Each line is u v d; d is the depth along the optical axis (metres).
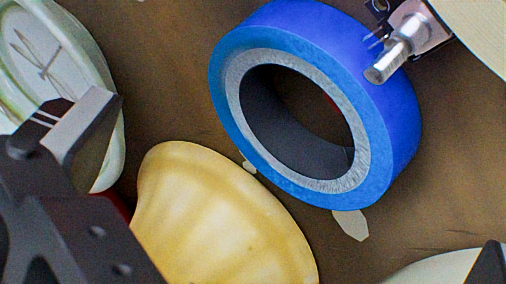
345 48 0.223
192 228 0.302
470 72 0.217
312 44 0.222
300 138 0.267
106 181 0.319
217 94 0.260
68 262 0.117
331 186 0.253
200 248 0.300
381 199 0.268
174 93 0.302
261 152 0.264
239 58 0.243
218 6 0.260
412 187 0.256
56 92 0.335
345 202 0.253
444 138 0.236
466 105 0.224
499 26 0.171
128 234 0.126
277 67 0.261
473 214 0.247
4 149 0.145
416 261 0.276
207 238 0.301
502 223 0.242
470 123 0.227
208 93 0.290
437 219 0.258
